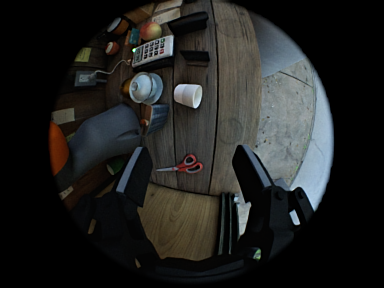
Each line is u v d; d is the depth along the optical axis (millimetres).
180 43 224
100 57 242
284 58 235
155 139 366
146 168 63
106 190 348
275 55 258
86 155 187
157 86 278
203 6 131
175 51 239
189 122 313
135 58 215
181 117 313
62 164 90
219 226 249
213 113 285
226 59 217
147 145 387
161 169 403
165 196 389
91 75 206
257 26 163
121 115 301
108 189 359
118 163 434
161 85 267
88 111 289
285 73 655
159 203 349
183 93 229
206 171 359
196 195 401
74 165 150
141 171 55
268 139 1007
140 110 344
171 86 285
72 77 130
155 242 188
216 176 355
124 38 235
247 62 202
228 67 225
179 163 376
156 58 210
